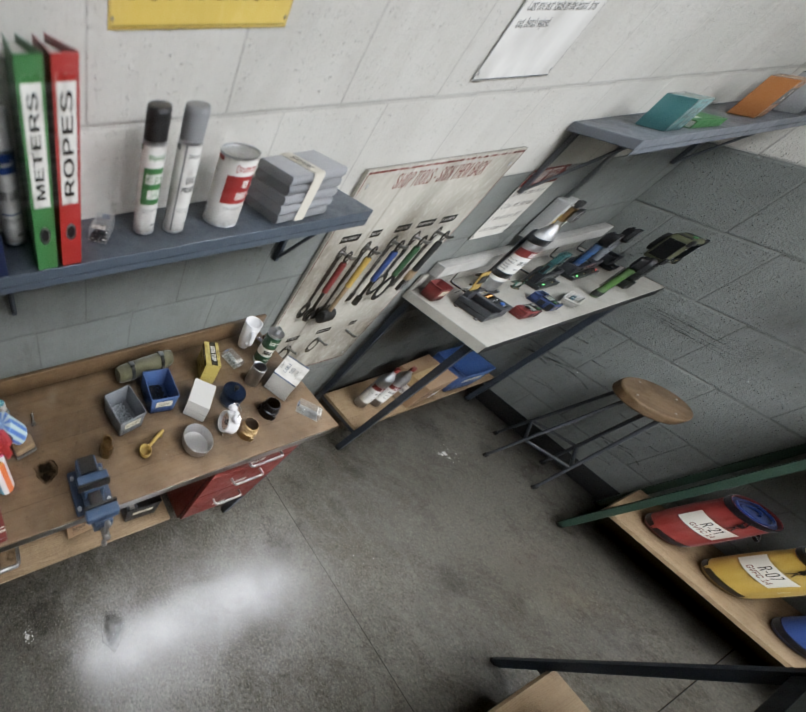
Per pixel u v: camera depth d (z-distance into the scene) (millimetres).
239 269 1081
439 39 740
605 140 1035
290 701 1426
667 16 900
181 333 1237
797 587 1360
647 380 1751
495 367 2107
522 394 2207
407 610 1637
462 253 1496
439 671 1499
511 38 790
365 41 691
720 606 1490
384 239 1193
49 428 1066
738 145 1423
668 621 1635
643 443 1803
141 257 700
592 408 1943
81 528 1539
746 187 1425
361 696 1442
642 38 928
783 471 1287
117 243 710
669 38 960
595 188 1460
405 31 703
